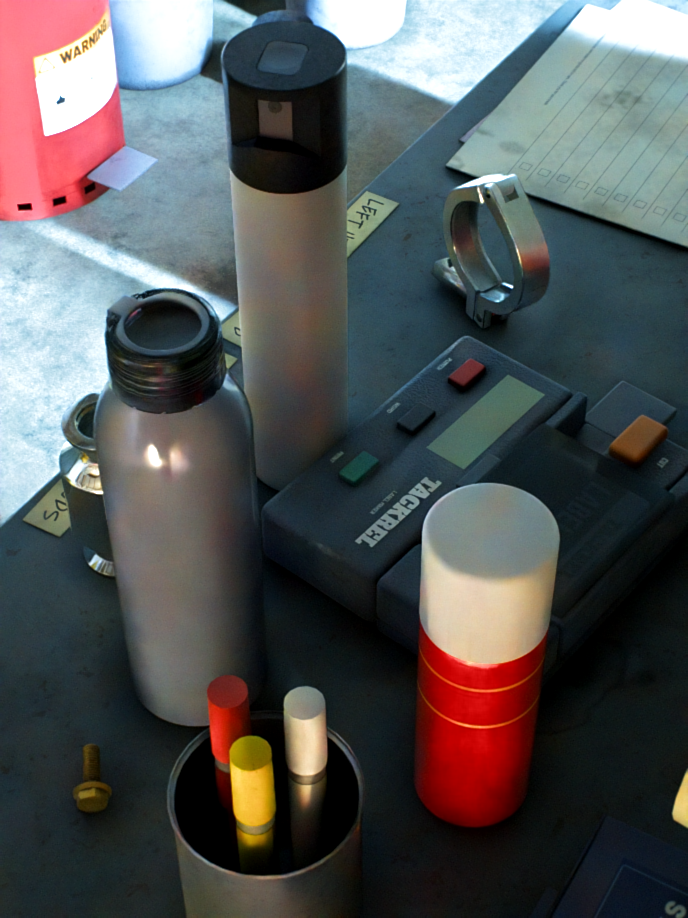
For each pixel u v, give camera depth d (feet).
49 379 7.766
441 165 3.677
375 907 2.482
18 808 2.600
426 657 2.346
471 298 3.308
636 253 3.473
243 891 2.200
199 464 2.289
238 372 3.246
